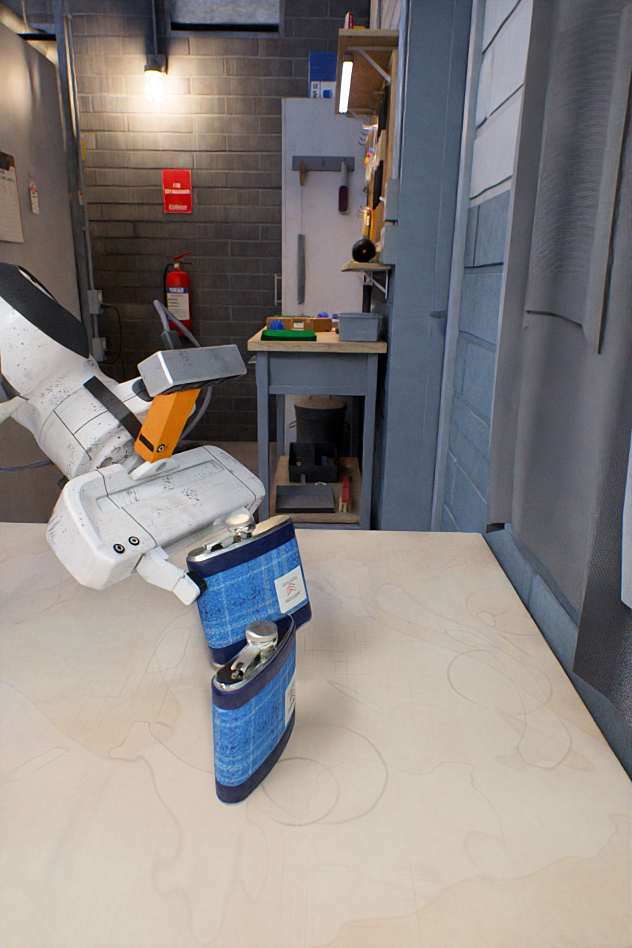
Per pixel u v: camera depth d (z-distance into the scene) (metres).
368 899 0.347
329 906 0.343
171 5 3.573
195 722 0.483
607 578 0.381
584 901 0.348
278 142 3.713
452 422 1.072
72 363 0.490
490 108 0.864
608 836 0.390
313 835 0.387
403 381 1.960
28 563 0.741
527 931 0.332
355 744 0.463
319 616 0.637
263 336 2.182
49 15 3.533
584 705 0.510
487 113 0.884
